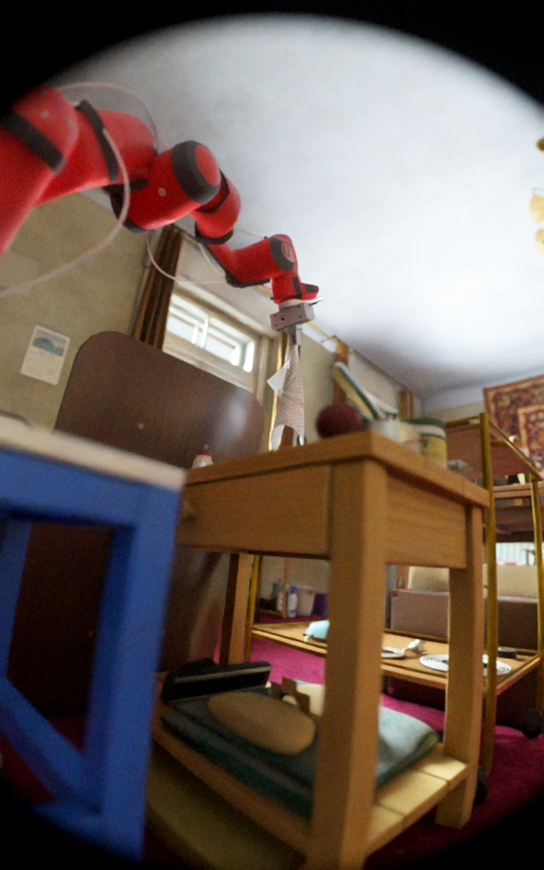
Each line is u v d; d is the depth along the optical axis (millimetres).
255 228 3240
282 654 1663
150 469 296
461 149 2338
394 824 358
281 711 515
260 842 406
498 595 1165
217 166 601
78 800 238
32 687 750
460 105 2039
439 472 507
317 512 429
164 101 2204
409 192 2739
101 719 251
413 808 388
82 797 243
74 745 663
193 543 602
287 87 2090
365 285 3810
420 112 2140
